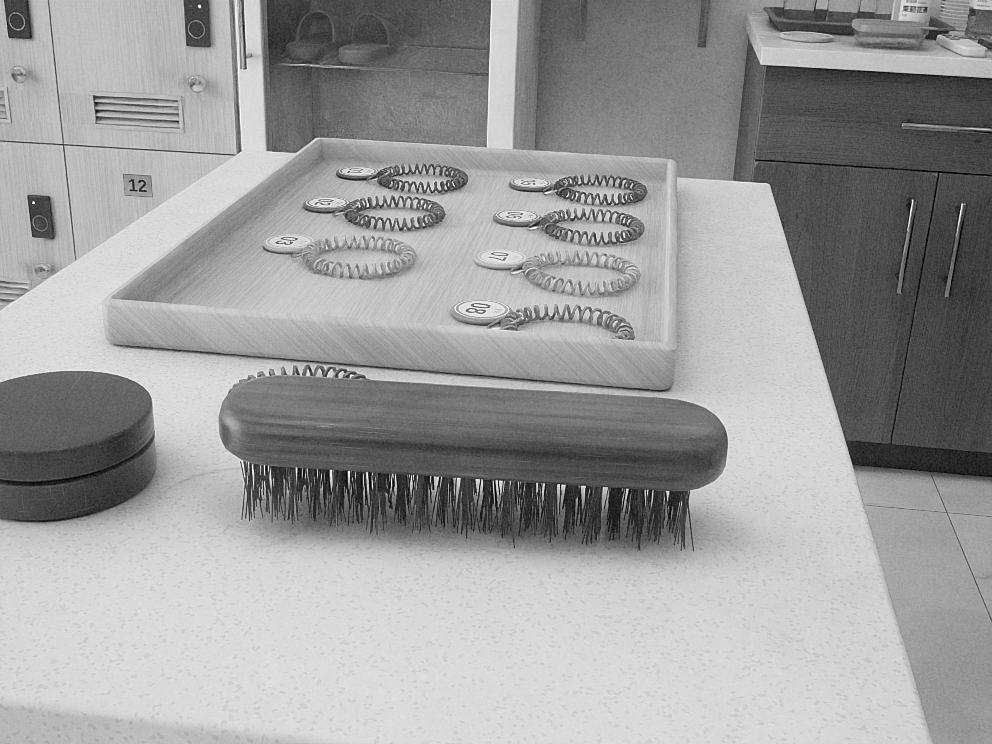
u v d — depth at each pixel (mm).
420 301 603
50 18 2273
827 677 338
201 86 2248
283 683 328
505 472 383
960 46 1983
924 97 2003
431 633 351
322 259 636
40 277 2453
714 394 518
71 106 2332
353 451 382
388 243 672
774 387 527
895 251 2111
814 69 2011
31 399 426
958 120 2010
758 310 618
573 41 2520
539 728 314
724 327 593
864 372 2206
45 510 400
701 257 699
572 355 515
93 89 2312
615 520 398
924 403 2213
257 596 366
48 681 325
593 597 371
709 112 2537
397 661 339
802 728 317
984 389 2186
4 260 2484
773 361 554
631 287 633
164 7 2231
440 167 842
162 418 479
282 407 391
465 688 329
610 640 351
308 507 417
